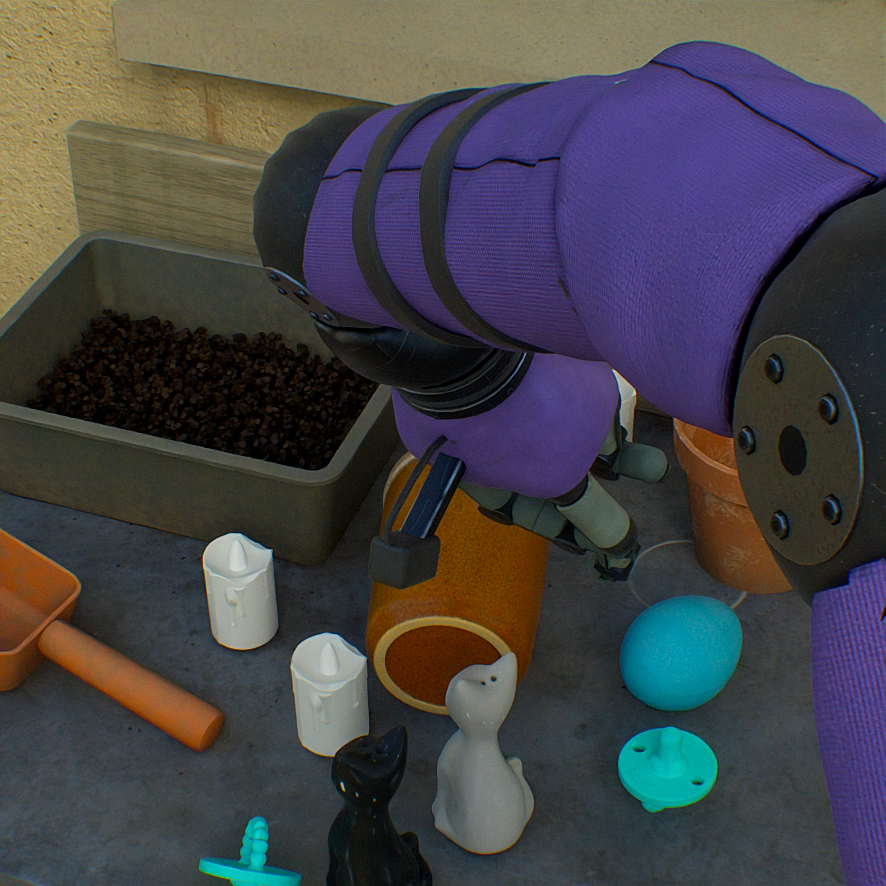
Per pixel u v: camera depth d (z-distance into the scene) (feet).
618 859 3.103
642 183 1.317
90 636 3.369
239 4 4.093
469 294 1.633
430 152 1.667
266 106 4.307
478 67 3.860
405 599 3.208
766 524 1.152
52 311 4.013
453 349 2.222
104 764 3.284
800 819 3.160
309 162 2.047
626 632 3.339
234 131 4.384
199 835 3.156
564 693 3.407
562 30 3.947
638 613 3.569
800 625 3.534
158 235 4.282
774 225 1.200
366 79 3.982
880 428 1.046
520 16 3.998
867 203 1.132
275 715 3.375
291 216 2.047
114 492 3.723
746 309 1.198
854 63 3.811
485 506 2.688
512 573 3.273
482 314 1.647
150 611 3.592
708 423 1.261
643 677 3.248
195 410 3.922
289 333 4.082
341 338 2.171
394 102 3.989
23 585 3.526
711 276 1.229
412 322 1.812
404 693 3.312
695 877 3.069
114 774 3.266
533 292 1.503
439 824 3.133
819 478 1.093
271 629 3.501
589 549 2.677
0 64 4.532
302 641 3.523
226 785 3.244
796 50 3.856
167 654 3.500
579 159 1.391
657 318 1.291
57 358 4.048
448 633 3.207
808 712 3.357
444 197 1.634
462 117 1.659
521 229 1.484
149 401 3.978
